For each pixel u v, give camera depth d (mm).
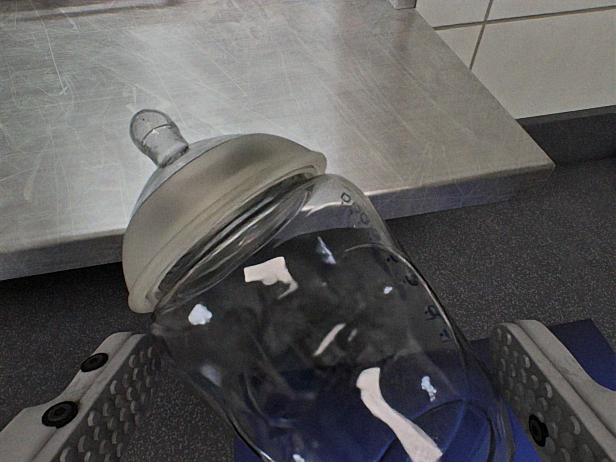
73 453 68
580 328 357
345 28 307
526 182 197
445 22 343
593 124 458
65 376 350
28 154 215
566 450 70
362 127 218
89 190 193
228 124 226
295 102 239
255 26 317
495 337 98
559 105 446
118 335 96
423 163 196
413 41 287
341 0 347
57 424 69
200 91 252
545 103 440
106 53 296
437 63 263
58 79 271
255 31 311
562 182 486
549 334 87
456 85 244
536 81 413
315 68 266
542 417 77
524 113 447
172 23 329
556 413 71
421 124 218
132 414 90
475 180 189
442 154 200
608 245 419
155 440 312
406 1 323
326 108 233
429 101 233
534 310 373
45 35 323
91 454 73
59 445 66
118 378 84
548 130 453
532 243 426
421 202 195
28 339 375
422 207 199
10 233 176
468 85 243
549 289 387
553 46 382
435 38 288
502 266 407
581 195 470
